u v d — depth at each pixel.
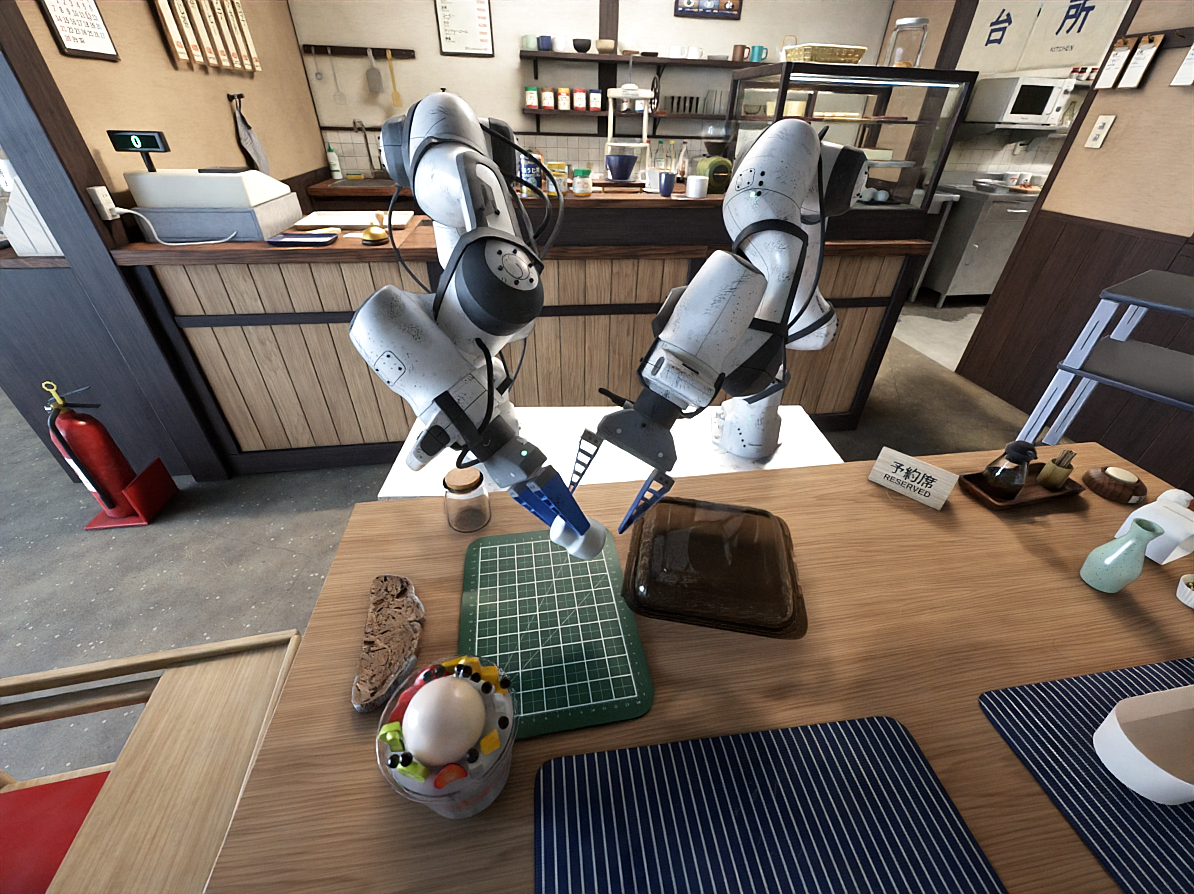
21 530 1.696
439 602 0.641
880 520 0.796
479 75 3.117
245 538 1.693
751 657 0.588
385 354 0.511
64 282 1.527
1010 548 0.751
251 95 2.329
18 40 1.225
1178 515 0.727
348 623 0.611
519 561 0.698
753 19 3.184
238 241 1.589
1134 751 0.464
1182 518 0.722
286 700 0.531
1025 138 3.760
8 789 0.675
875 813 0.456
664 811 0.453
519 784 0.470
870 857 0.429
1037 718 0.533
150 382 1.685
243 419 1.869
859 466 0.919
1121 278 2.122
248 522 1.758
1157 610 0.662
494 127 0.769
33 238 1.464
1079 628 0.634
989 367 2.757
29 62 1.250
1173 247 1.946
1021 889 0.416
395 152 0.739
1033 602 0.667
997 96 3.442
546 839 0.433
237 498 1.863
